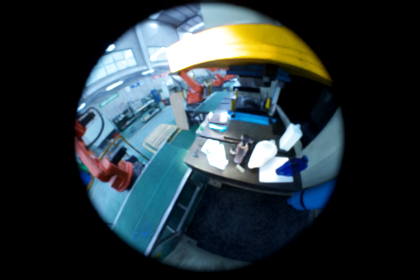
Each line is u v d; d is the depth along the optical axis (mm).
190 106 2182
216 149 485
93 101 1474
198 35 103
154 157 834
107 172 348
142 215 362
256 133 527
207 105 1625
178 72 1410
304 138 451
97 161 329
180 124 2421
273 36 54
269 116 513
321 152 163
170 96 1891
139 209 397
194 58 160
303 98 510
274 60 96
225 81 4941
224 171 409
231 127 611
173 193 535
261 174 353
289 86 577
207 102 1758
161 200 486
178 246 407
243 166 409
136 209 390
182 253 310
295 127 307
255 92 1779
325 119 239
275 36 52
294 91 576
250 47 97
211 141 577
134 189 539
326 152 131
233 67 360
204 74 8086
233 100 555
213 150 485
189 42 122
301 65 65
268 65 149
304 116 528
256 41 81
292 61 73
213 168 432
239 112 595
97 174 256
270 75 169
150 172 690
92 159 271
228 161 448
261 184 317
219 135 610
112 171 407
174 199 500
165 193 534
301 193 381
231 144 532
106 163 371
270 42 68
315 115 357
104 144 1938
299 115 621
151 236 241
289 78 249
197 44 124
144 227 285
